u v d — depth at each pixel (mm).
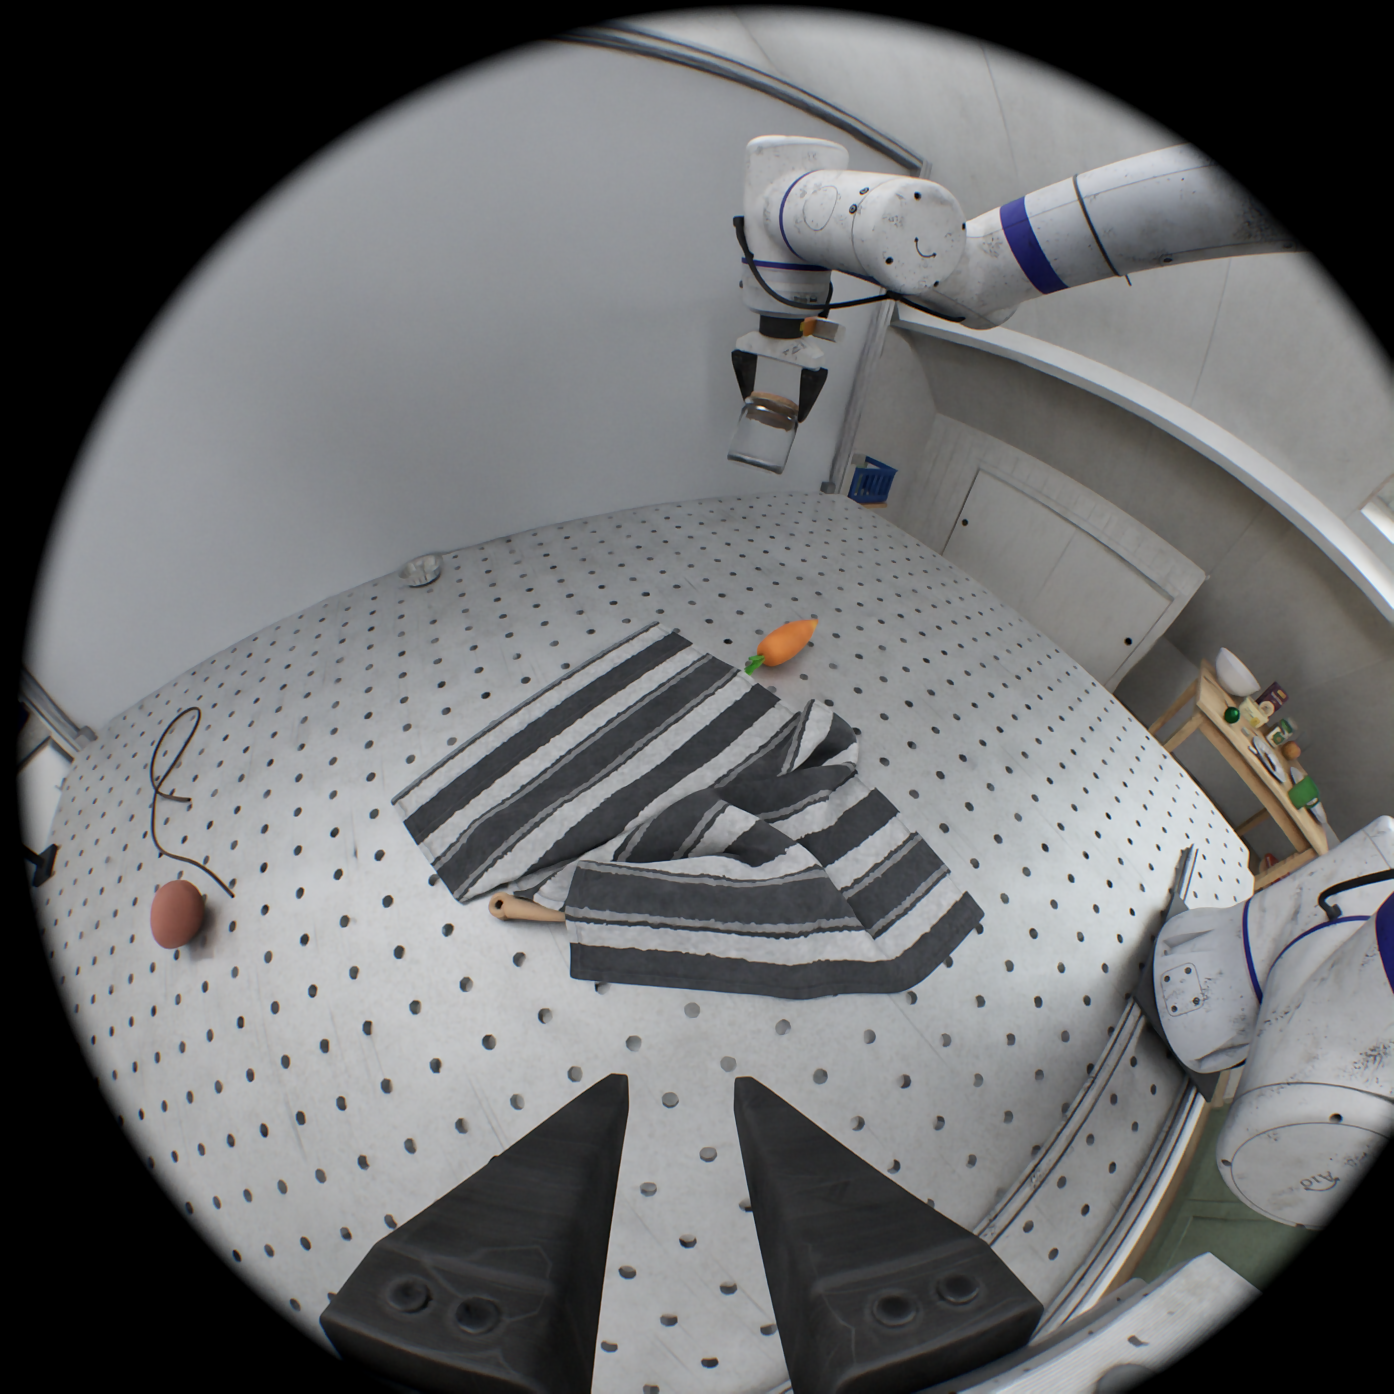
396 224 187
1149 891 414
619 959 297
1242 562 970
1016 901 387
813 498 975
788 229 214
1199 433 704
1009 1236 182
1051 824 457
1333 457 366
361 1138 162
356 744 366
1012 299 238
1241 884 442
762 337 372
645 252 403
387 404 377
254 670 391
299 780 329
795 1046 284
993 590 2204
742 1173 218
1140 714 2169
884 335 699
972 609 750
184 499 225
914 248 178
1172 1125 222
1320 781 1137
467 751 390
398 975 251
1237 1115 108
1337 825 1105
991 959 345
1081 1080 271
